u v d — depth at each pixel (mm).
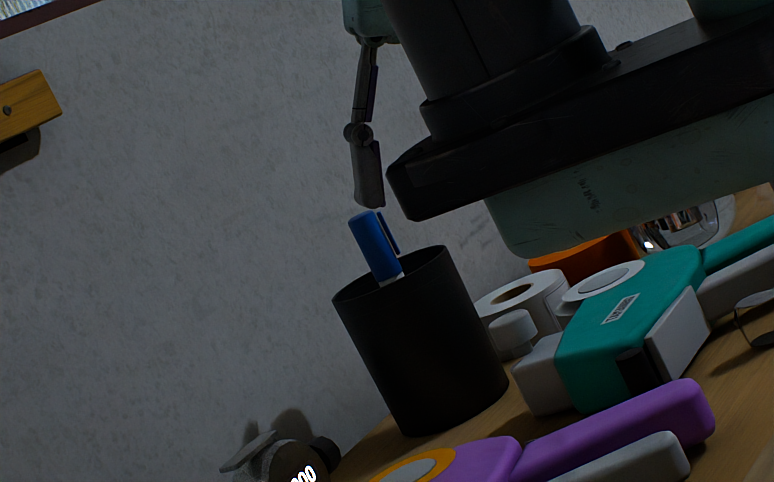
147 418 937
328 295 1099
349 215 1144
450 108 479
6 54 934
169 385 958
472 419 980
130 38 1020
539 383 899
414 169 481
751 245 950
